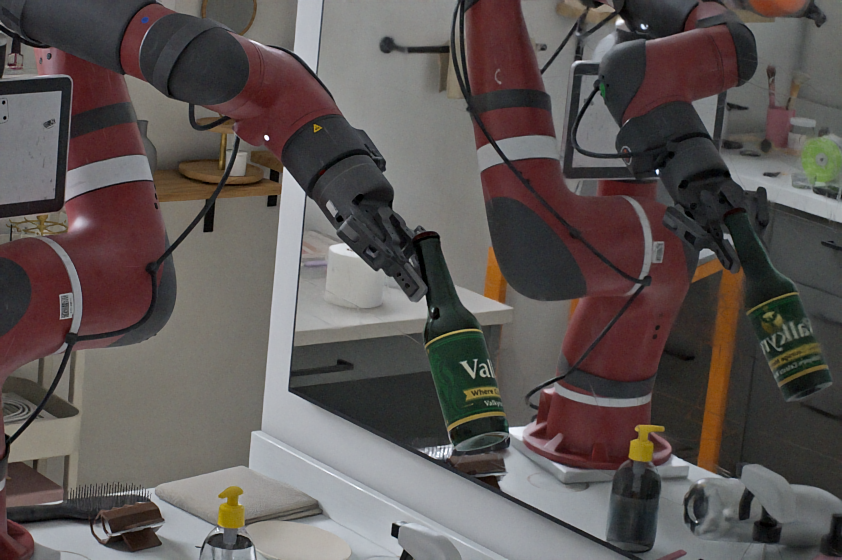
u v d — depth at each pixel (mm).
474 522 2836
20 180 2693
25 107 2674
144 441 4987
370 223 2471
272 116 2534
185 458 5062
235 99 2484
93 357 4859
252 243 5036
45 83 2688
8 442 2761
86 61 2767
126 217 2736
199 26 2474
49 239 2666
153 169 4713
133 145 2770
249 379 5116
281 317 3124
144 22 2488
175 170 4860
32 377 4781
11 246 2638
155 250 2737
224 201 4966
